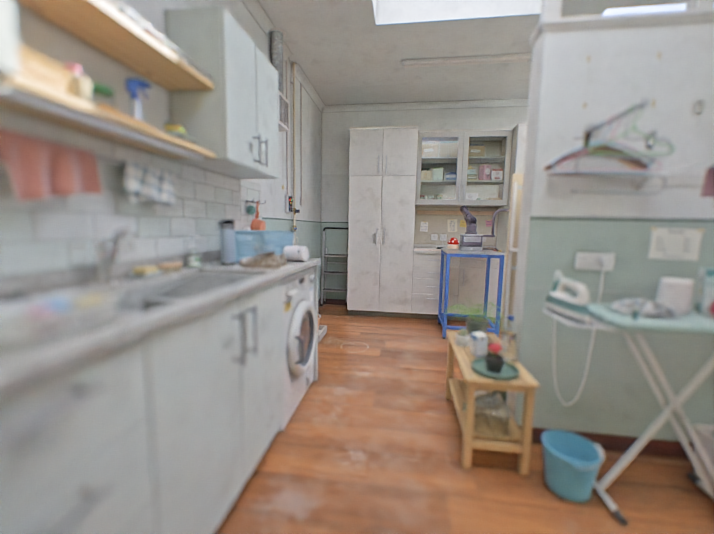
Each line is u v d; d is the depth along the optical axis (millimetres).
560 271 1594
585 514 1271
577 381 1641
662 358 1573
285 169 3134
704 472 1437
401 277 3889
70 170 1021
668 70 1438
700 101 1412
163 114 1545
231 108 1587
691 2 1438
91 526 630
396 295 3922
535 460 1564
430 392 2194
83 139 1155
